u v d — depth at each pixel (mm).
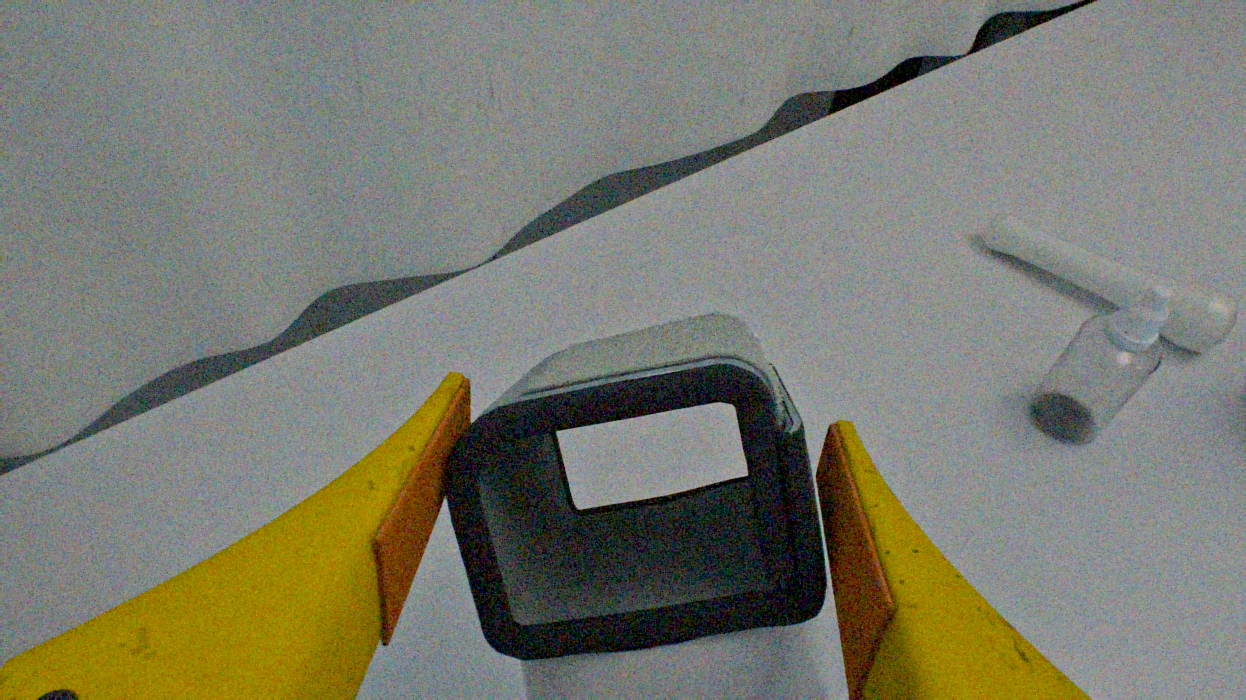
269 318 369
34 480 327
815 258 422
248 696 85
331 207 361
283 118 321
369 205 364
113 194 295
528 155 403
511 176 400
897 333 391
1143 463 348
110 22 255
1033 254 409
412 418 139
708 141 473
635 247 423
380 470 124
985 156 482
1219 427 361
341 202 360
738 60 439
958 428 356
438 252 395
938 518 328
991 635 104
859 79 520
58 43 252
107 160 285
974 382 373
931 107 512
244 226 333
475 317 389
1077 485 340
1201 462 349
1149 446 353
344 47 303
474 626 295
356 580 106
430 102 334
